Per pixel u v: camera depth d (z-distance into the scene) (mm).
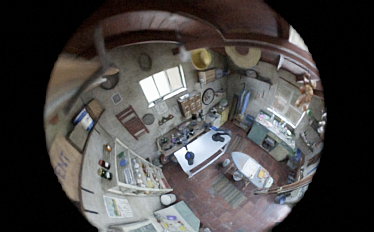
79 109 483
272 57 539
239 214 641
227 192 1273
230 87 2488
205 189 1504
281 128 1126
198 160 1389
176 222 529
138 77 1096
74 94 151
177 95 1715
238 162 1137
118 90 991
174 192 1564
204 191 1468
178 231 364
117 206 306
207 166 1978
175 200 1358
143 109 1433
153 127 1764
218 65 1892
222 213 851
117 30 244
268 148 1567
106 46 338
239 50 474
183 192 1539
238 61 571
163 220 555
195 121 2112
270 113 1514
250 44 291
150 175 1313
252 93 1846
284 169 803
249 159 1090
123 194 566
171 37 697
